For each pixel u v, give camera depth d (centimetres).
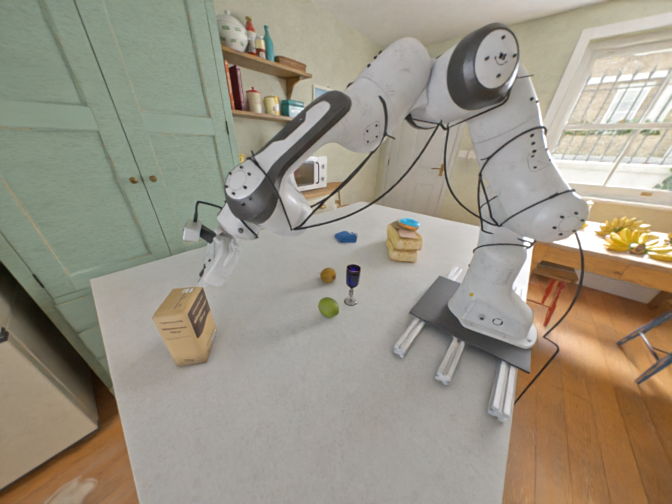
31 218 77.2
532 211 42.3
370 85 34.2
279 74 167.5
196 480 34.9
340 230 136.9
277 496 33.6
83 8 70.4
